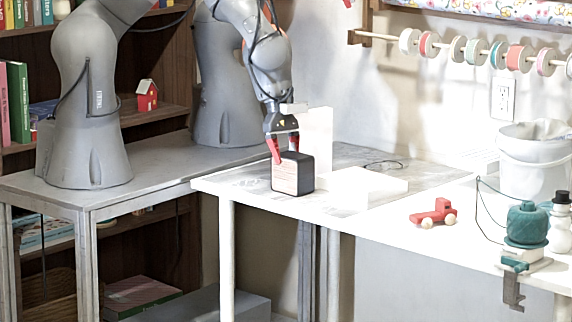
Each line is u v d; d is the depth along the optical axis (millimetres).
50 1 3862
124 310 4324
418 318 3902
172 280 4602
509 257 2833
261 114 3956
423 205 3334
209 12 3791
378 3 3637
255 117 3899
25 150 4206
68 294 4383
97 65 3362
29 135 3896
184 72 4344
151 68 4454
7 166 4166
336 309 4007
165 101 4438
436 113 3704
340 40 3895
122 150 3508
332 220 3219
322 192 3436
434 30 3652
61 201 3347
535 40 3436
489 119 3584
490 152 3494
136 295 4455
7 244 3574
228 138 3877
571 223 3056
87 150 3436
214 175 3587
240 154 3793
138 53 4485
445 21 3620
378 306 4003
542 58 3310
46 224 4089
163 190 3513
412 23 3699
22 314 3808
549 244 2982
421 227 3161
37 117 3940
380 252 3954
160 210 4405
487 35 3535
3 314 3611
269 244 4280
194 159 3737
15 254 3747
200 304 4042
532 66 3458
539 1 3323
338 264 3971
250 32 3346
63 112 3431
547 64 3325
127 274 4642
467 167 3432
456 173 3618
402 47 3605
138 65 4495
